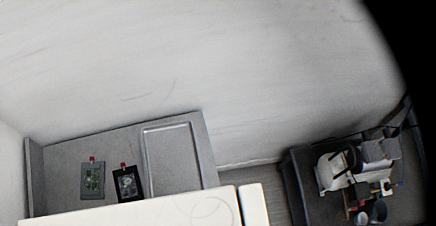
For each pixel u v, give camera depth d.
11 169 0.907
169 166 0.874
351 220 0.981
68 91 0.762
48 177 1.048
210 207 0.394
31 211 0.929
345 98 0.716
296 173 1.144
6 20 0.493
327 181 0.901
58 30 0.535
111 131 0.974
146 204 0.434
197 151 0.827
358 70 0.536
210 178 0.820
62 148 1.042
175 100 0.830
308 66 0.594
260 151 1.295
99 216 0.462
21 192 0.945
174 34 0.548
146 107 0.869
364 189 0.719
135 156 0.928
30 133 0.995
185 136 0.864
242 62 0.627
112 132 0.972
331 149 1.061
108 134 0.977
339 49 0.481
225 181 1.552
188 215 0.406
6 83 0.700
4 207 0.837
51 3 0.462
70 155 1.025
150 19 0.507
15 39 0.549
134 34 0.553
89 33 0.548
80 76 0.698
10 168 0.902
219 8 0.457
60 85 0.732
